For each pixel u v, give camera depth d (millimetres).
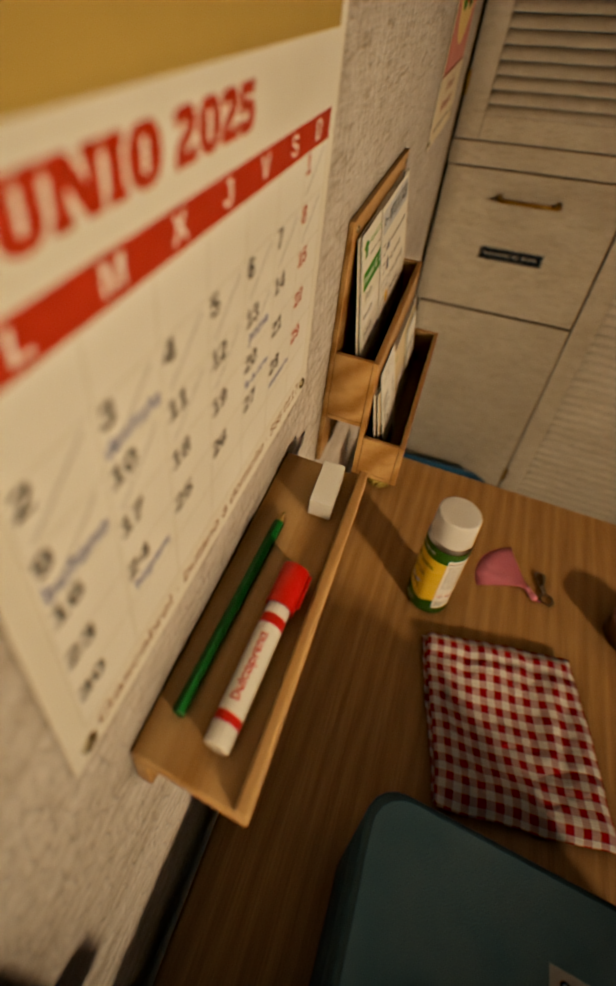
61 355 156
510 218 1329
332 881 569
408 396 748
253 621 369
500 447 1707
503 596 823
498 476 1772
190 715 323
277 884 567
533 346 1482
